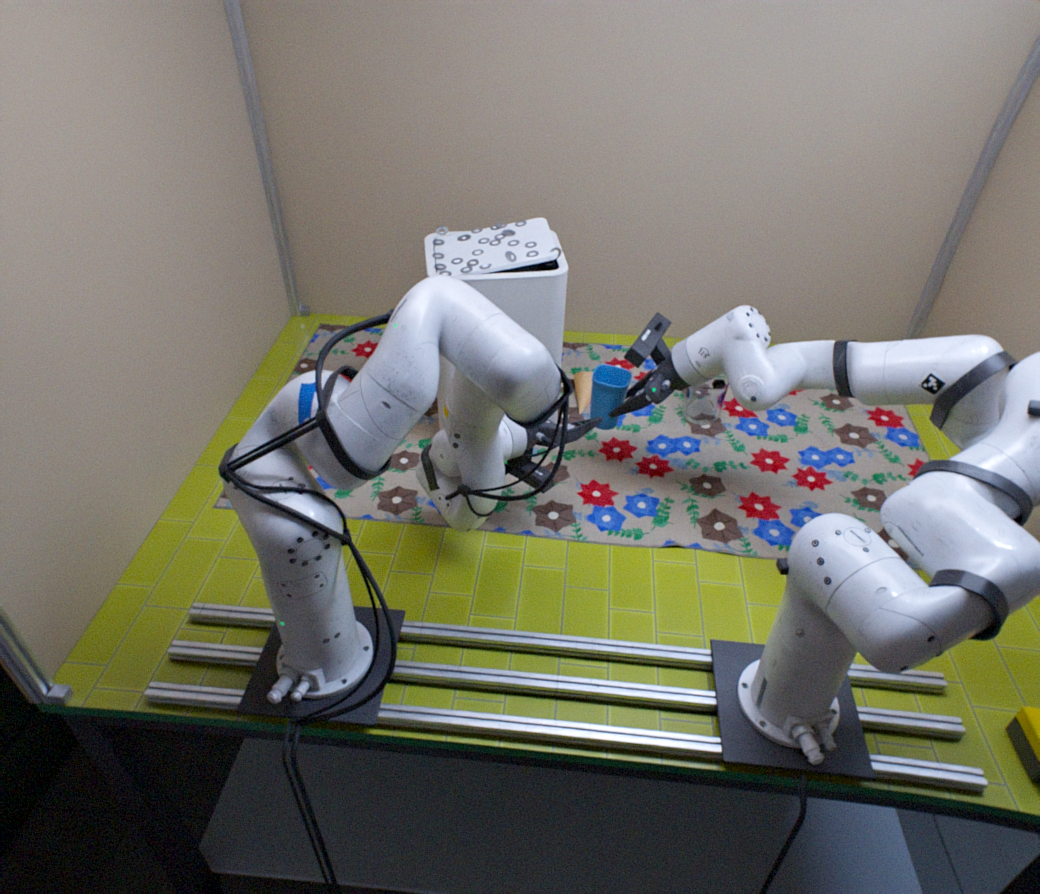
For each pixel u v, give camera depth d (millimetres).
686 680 1059
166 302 1252
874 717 999
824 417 1516
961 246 1506
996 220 1391
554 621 1130
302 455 932
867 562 778
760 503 1327
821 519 834
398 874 1470
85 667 1062
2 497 932
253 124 1507
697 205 1539
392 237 1650
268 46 1433
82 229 1038
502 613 1139
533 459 1406
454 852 1501
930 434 1480
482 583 1182
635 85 1410
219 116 1384
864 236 1548
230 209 1449
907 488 827
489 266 1211
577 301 1702
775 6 1313
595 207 1562
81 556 1085
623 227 1583
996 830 1798
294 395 873
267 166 1558
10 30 922
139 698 1027
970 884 1712
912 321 1648
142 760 1192
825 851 1517
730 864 1494
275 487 839
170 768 1864
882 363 1000
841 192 1497
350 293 1749
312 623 925
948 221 1514
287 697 1001
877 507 1324
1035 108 1324
